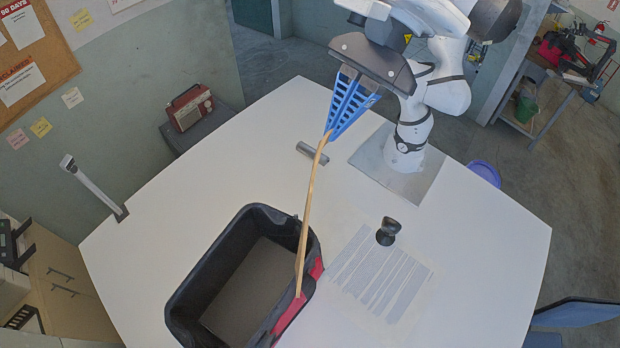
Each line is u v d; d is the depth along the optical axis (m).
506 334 0.538
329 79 2.658
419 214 0.800
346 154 0.953
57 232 0.995
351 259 0.720
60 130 0.818
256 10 3.204
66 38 0.653
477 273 0.666
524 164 1.970
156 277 0.672
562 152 2.075
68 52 0.681
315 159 0.300
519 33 1.460
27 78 0.590
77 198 1.038
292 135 1.012
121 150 1.154
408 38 0.234
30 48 0.549
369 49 0.250
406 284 0.667
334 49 0.275
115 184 1.218
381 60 0.245
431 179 0.871
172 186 0.873
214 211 0.815
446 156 0.935
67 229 1.047
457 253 0.712
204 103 1.234
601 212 1.592
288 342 0.581
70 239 1.086
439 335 0.569
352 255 0.727
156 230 0.767
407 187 0.853
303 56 2.971
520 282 0.628
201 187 0.871
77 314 0.732
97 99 0.908
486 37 0.249
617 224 1.489
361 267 0.704
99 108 0.938
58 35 0.615
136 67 0.987
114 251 0.711
